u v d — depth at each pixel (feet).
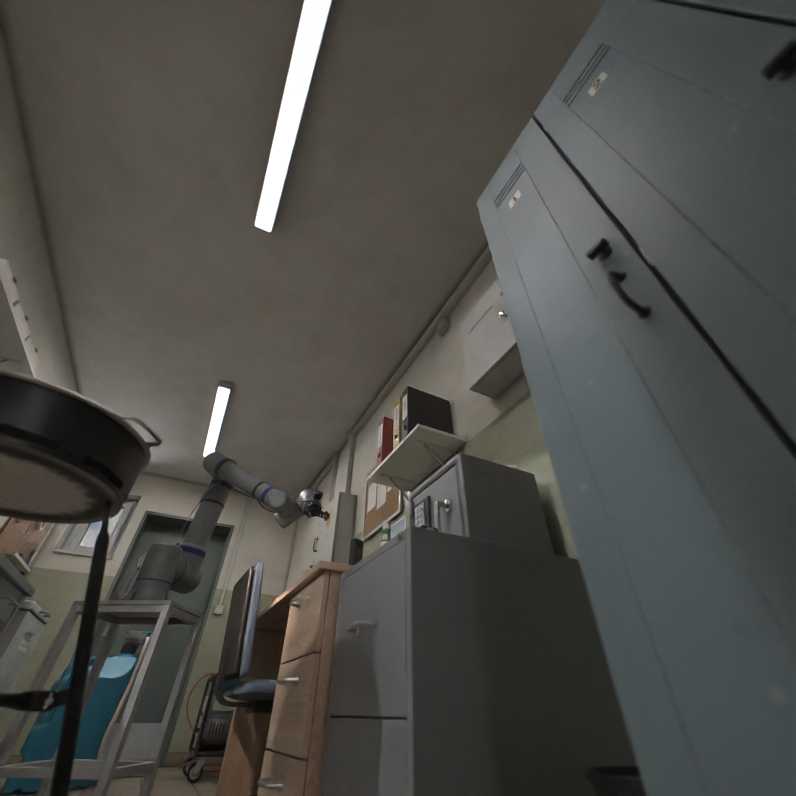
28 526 10.621
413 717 2.241
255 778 5.833
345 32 5.183
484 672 2.580
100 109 5.876
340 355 9.845
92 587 2.719
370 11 5.026
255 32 5.193
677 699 1.350
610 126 2.682
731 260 1.649
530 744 2.444
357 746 2.687
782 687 1.133
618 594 1.645
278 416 11.894
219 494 7.547
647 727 1.404
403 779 2.138
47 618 8.341
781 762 1.091
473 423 6.190
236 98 5.752
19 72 5.546
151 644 5.120
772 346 1.417
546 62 5.398
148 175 6.591
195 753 8.489
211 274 8.067
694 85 2.125
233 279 8.154
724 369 1.540
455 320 8.051
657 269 2.056
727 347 1.555
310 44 5.079
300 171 6.517
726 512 1.388
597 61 3.091
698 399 1.595
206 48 5.323
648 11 2.692
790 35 1.717
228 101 5.782
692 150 2.002
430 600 2.705
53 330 8.773
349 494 10.270
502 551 3.244
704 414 1.556
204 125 6.021
